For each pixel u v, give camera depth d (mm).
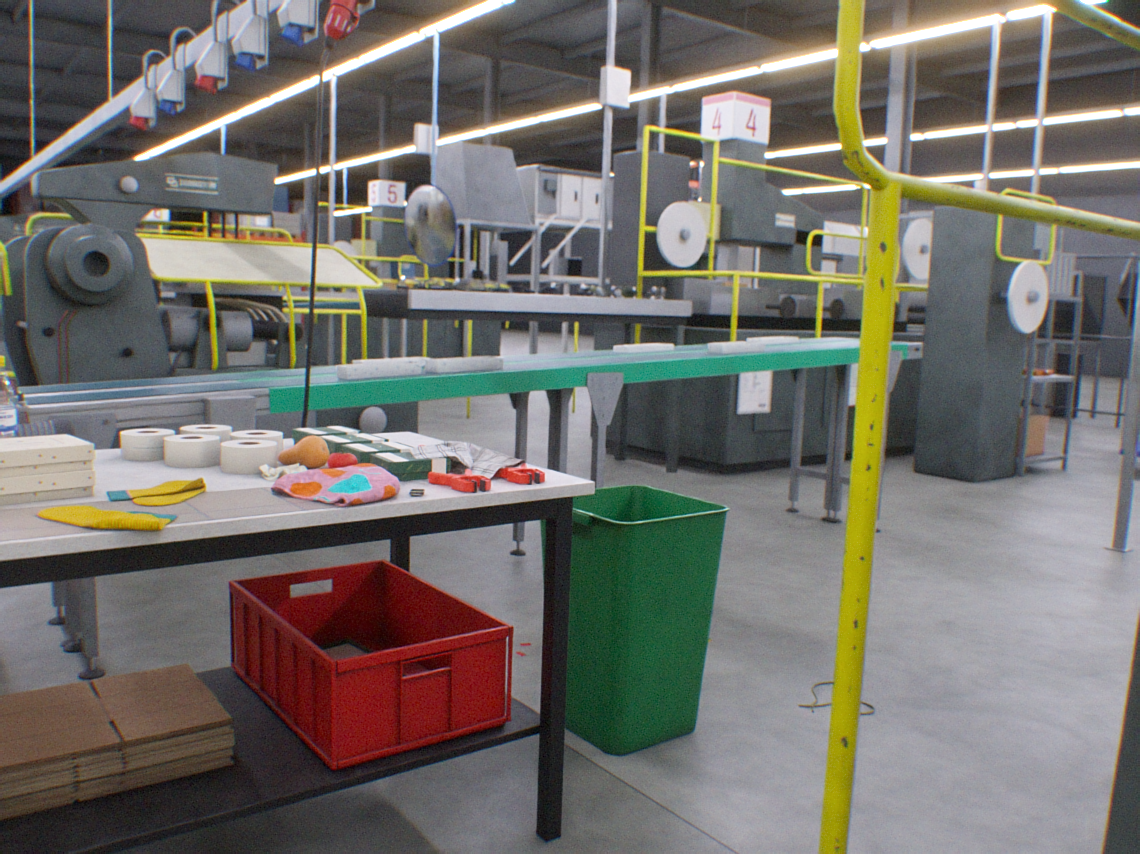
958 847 2032
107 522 1394
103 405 2705
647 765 2376
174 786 1697
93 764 1637
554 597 1944
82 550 1366
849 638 1115
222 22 3642
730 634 3367
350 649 2366
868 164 1018
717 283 7438
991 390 6585
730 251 7887
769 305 6816
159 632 3172
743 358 4261
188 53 4033
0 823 1543
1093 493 6372
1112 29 1317
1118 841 1005
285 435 4688
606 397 3801
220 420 2853
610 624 2359
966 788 2295
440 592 2197
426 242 9954
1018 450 7106
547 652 1973
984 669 3091
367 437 2153
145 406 2784
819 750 2484
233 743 1784
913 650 3254
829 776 1146
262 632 2067
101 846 1501
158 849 1922
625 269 7317
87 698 1831
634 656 2379
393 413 5077
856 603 1107
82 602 2736
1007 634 3444
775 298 7048
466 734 1956
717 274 6379
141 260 4227
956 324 6645
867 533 1096
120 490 1660
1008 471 6868
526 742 2481
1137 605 3837
